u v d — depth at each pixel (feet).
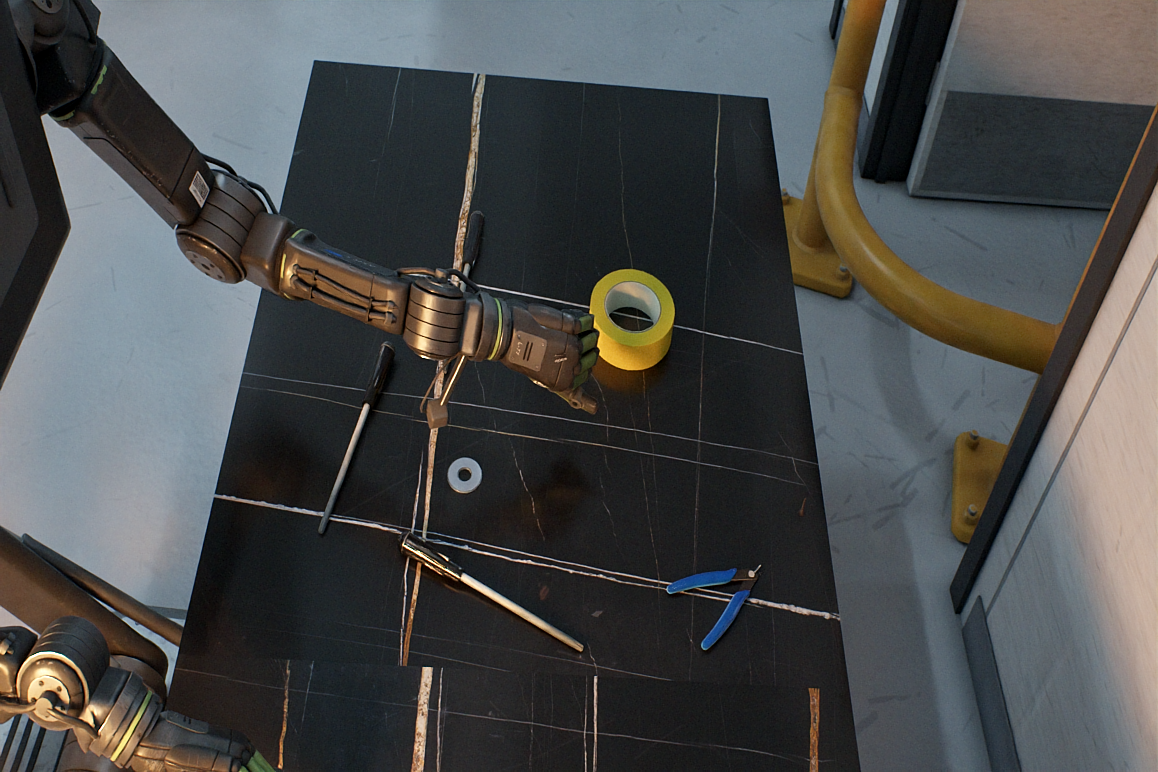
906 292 6.985
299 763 3.869
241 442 4.599
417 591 4.280
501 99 5.972
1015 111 9.009
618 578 4.384
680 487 4.652
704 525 4.556
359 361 4.889
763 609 4.359
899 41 8.822
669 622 4.294
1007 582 6.595
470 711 4.026
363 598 4.245
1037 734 6.158
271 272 4.292
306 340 4.931
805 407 4.949
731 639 4.275
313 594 4.237
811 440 4.848
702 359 5.057
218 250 4.276
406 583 4.296
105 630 5.233
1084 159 9.305
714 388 4.967
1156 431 5.099
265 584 4.244
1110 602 5.446
